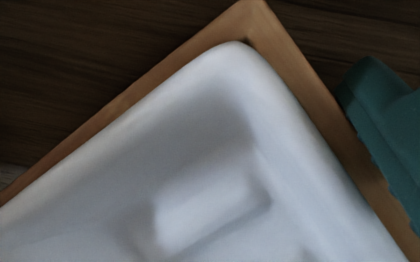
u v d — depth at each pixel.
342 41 0.125
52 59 0.148
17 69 0.152
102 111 0.107
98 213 0.123
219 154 0.118
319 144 0.085
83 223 0.125
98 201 0.115
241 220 0.120
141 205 0.127
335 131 0.095
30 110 0.155
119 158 0.098
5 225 0.108
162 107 0.090
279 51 0.093
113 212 0.128
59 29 0.145
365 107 0.083
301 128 0.084
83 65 0.146
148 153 0.102
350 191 0.085
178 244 0.125
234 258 0.125
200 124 0.101
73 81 0.148
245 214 0.118
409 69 0.122
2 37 0.151
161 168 0.114
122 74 0.143
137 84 0.103
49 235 0.120
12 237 0.112
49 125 0.155
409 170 0.063
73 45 0.145
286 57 0.093
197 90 0.089
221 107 0.097
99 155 0.096
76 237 0.126
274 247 0.121
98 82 0.146
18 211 0.106
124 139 0.094
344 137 0.095
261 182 0.116
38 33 0.147
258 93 0.085
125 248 0.132
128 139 0.094
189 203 0.123
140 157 0.102
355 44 0.124
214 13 0.132
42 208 0.106
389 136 0.071
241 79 0.085
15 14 0.147
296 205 0.115
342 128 0.094
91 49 0.144
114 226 0.131
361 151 0.094
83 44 0.144
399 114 0.072
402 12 0.119
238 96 0.091
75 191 0.104
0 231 0.109
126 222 0.130
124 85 0.144
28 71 0.152
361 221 0.085
